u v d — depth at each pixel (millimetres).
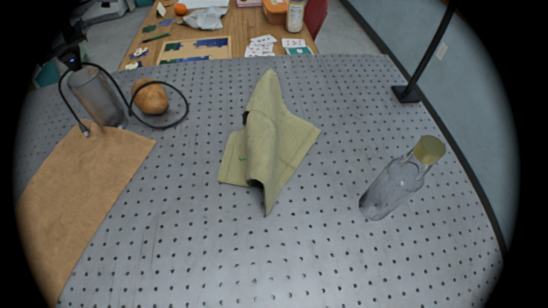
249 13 981
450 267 336
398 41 1879
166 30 904
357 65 622
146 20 972
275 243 361
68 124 501
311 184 418
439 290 318
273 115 408
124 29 2461
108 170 430
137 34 897
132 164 437
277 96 477
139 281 326
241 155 439
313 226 376
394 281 329
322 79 583
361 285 327
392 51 1991
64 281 316
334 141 472
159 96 473
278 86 479
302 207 394
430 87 1597
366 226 376
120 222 375
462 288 317
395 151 460
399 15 1788
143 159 444
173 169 433
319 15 1010
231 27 905
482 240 357
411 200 404
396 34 1887
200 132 483
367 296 319
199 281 330
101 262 338
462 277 326
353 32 2372
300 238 365
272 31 885
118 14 2630
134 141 464
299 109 522
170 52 796
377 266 341
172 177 424
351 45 2213
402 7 1723
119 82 581
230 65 617
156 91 472
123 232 366
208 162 449
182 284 327
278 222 379
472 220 378
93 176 422
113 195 400
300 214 387
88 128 488
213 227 374
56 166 434
